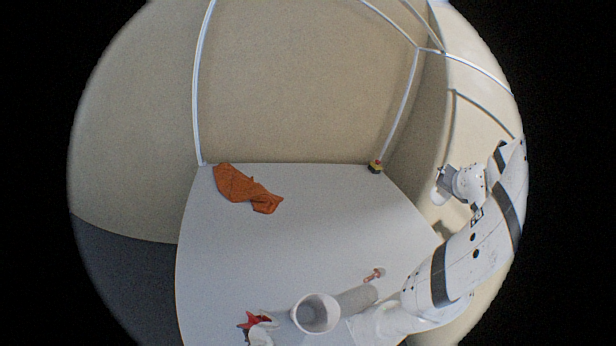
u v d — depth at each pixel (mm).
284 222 444
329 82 572
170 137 489
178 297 173
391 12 289
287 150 747
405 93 626
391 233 476
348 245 413
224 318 181
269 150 716
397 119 726
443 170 244
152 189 589
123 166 410
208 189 474
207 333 132
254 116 585
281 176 629
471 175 136
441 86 493
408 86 588
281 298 258
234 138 618
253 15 289
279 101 576
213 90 453
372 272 339
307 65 499
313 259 360
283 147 729
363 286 302
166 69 298
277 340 167
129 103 272
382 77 598
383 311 183
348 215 521
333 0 275
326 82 569
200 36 243
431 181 709
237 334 158
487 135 245
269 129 646
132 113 311
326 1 280
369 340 133
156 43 181
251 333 144
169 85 351
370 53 495
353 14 334
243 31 330
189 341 89
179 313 140
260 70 465
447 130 549
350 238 436
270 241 380
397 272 336
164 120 430
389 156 1043
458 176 192
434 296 55
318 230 444
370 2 261
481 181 110
